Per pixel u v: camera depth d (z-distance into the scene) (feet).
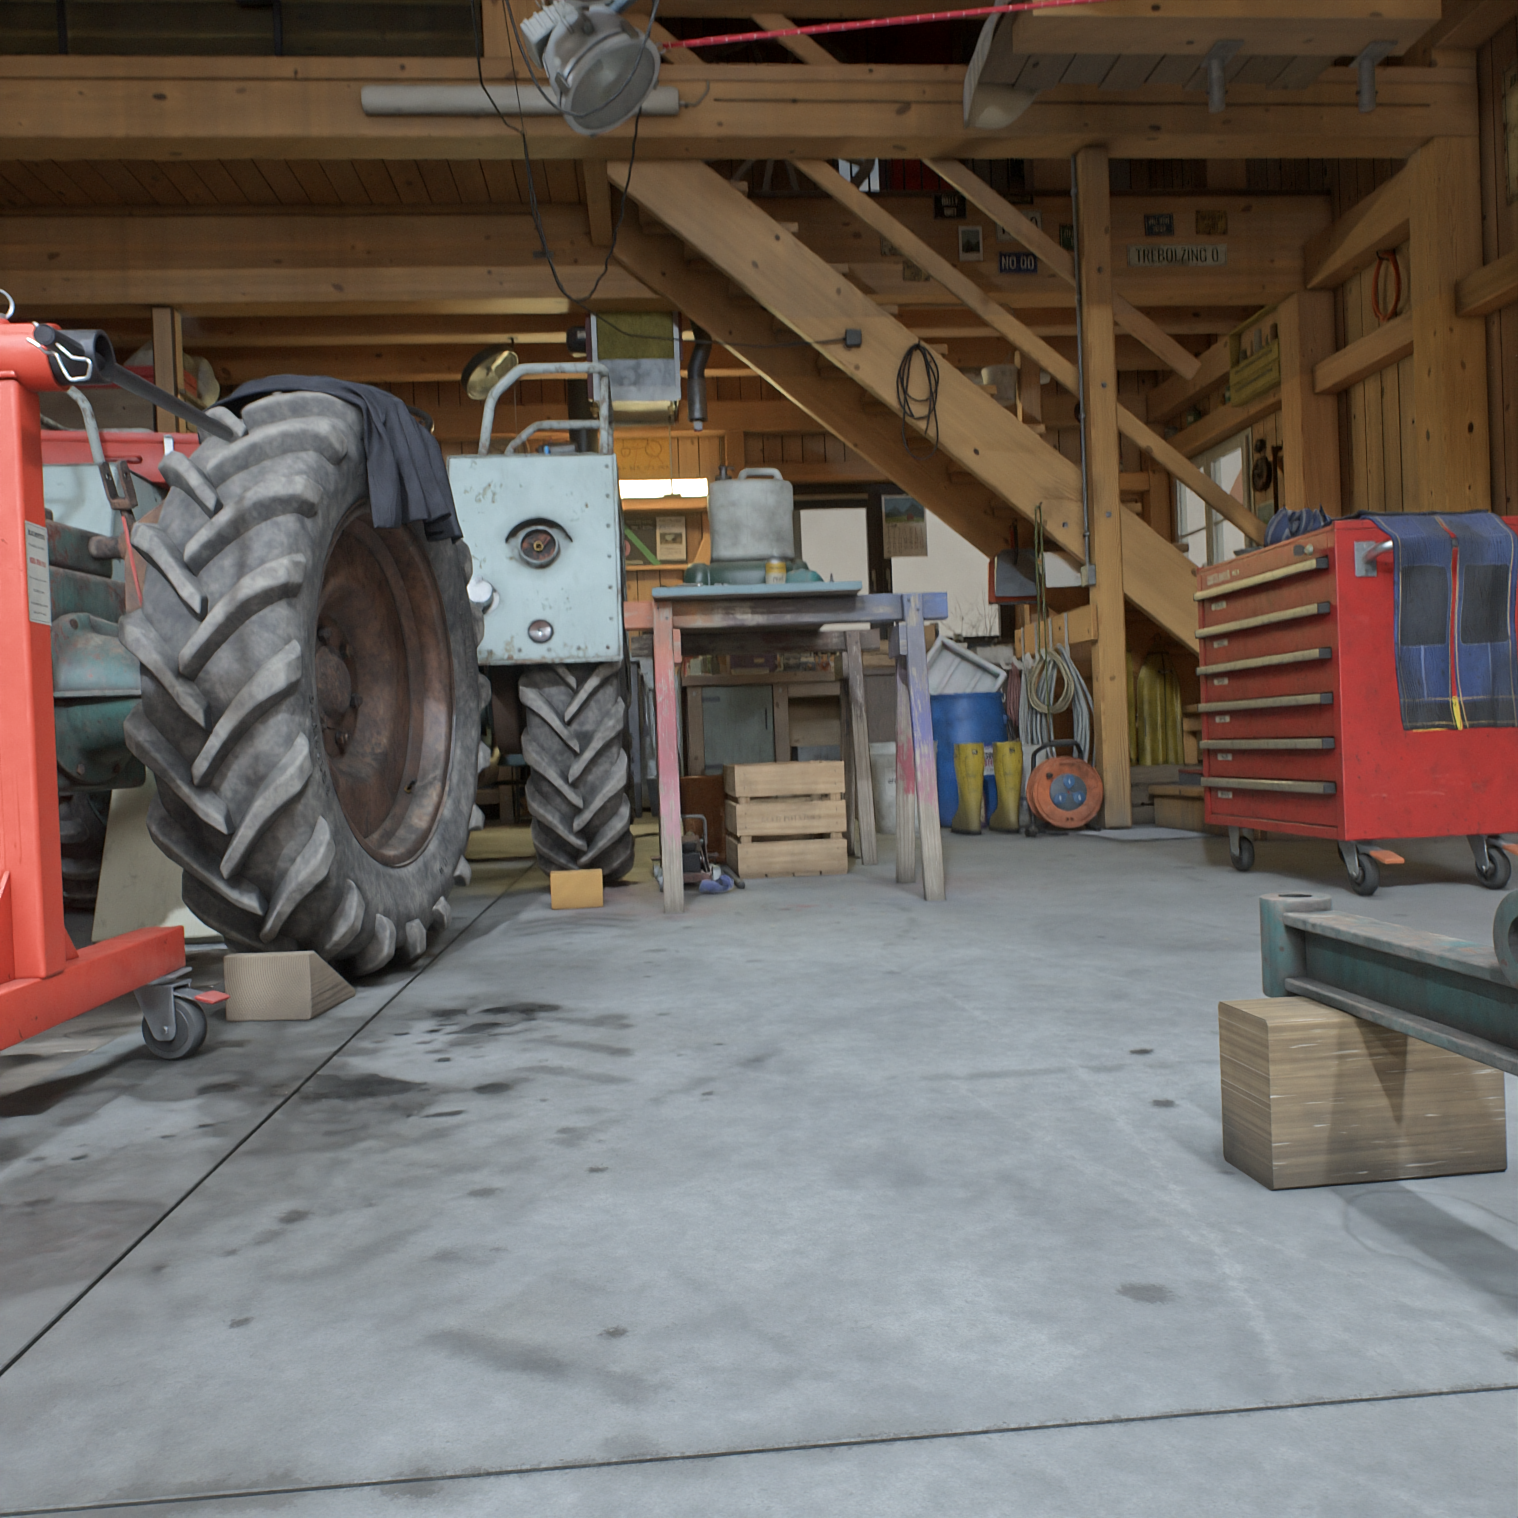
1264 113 17.173
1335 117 17.255
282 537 6.360
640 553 27.600
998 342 25.516
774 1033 5.834
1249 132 17.158
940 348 17.745
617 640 10.828
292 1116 4.769
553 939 9.088
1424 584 9.206
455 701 8.942
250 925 6.838
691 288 19.974
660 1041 5.763
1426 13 12.052
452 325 22.384
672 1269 3.225
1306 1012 3.670
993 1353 2.719
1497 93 17.058
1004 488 17.635
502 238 20.087
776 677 25.440
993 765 17.564
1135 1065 5.024
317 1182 4.004
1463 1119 3.657
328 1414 2.573
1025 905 9.918
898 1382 2.611
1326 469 21.217
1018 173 24.905
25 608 4.536
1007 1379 2.606
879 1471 2.295
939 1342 2.778
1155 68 13.380
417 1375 2.722
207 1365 2.805
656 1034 5.909
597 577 10.975
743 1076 5.092
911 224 20.616
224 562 6.262
